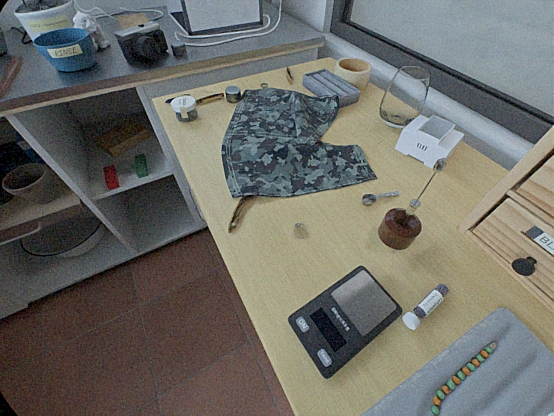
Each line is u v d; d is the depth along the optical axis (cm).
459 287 34.1
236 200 42.5
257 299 32.4
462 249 37.7
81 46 58.5
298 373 27.6
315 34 81.0
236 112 58.4
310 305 30.8
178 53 67.6
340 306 30.5
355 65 69.0
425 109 71.4
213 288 109.1
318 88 62.2
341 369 27.9
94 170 91.0
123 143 95.6
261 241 37.7
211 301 105.7
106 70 62.0
